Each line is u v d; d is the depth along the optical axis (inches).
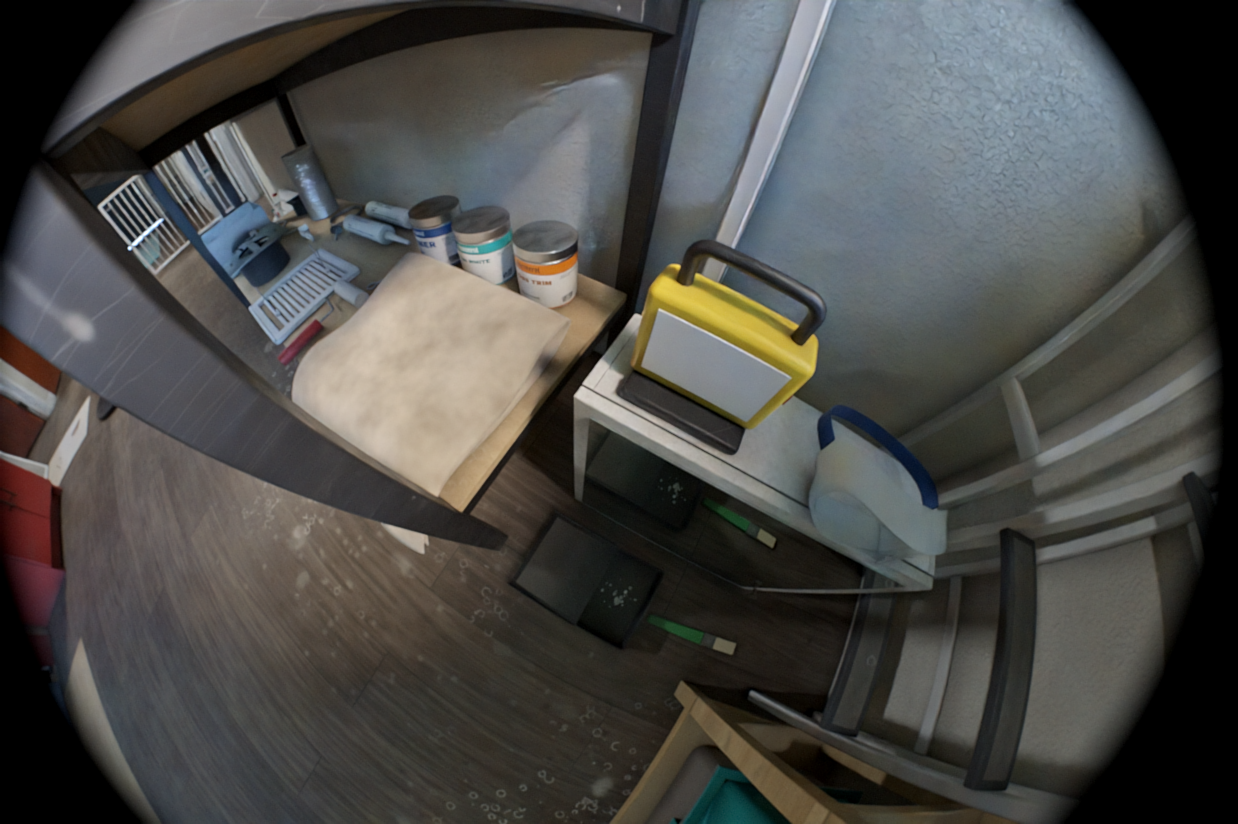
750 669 20.00
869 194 10.78
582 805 13.61
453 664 18.72
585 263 25.22
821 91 8.45
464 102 16.55
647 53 10.51
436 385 16.65
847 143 9.63
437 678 17.92
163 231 61.42
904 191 9.53
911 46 4.65
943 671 9.96
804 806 4.97
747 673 19.83
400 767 13.24
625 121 14.28
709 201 16.12
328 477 5.82
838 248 13.90
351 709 14.94
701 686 19.33
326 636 17.61
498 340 17.52
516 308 18.24
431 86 15.93
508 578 22.75
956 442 16.66
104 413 19.02
